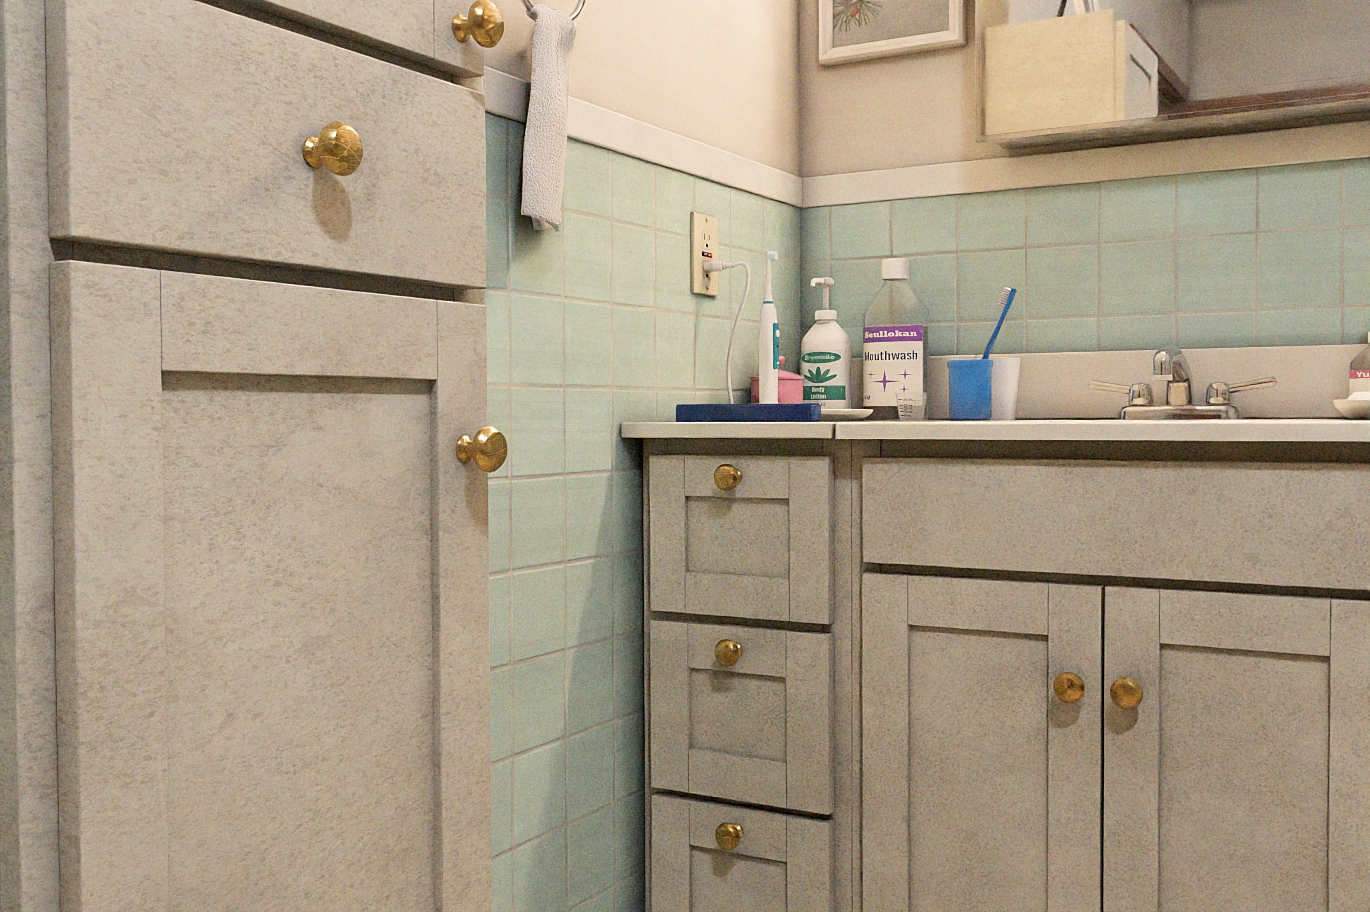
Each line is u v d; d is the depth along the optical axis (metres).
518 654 1.571
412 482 0.969
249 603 0.840
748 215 2.062
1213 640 1.417
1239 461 1.406
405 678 0.965
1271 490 1.385
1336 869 1.363
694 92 1.927
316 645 0.890
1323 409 1.821
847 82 2.185
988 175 2.060
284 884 0.868
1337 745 1.360
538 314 1.599
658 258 1.834
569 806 1.664
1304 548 1.371
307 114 0.868
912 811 1.600
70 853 0.734
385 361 0.933
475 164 1.014
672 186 1.864
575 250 1.664
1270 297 1.868
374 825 0.939
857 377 2.162
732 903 1.727
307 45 0.867
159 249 0.779
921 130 2.124
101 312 0.738
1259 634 1.394
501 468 1.540
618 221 1.747
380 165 0.926
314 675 0.888
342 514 0.909
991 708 1.548
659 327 1.838
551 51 1.509
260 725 0.849
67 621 0.731
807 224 2.221
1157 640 1.446
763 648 1.686
